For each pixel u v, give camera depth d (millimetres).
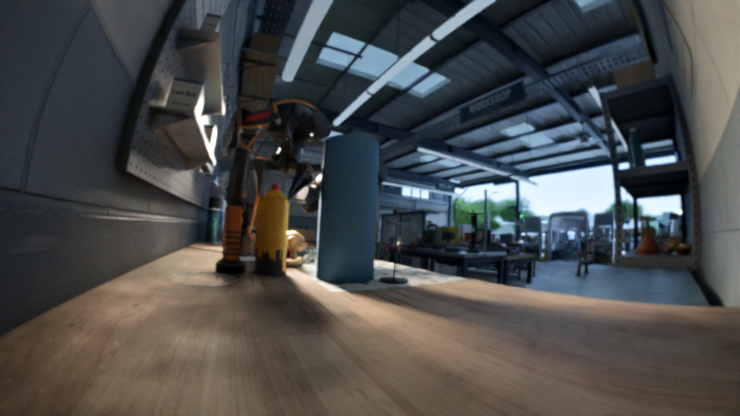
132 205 343
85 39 119
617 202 883
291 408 107
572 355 152
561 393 108
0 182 51
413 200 13031
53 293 107
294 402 113
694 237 541
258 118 657
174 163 521
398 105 6204
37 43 55
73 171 160
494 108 3256
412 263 5677
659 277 472
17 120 61
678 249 660
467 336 220
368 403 119
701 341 90
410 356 182
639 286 423
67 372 57
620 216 866
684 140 582
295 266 593
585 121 5012
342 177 473
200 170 886
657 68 983
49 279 104
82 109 156
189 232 800
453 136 7813
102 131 211
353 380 143
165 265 411
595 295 415
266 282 409
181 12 305
